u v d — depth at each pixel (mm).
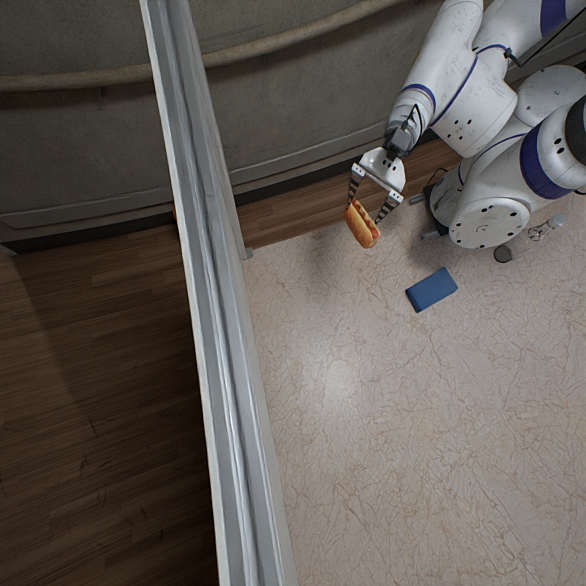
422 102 559
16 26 1068
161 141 1465
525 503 765
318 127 1664
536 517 759
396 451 791
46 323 1809
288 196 2027
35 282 1876
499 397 826
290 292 915
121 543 1513
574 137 549
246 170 1736
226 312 161
